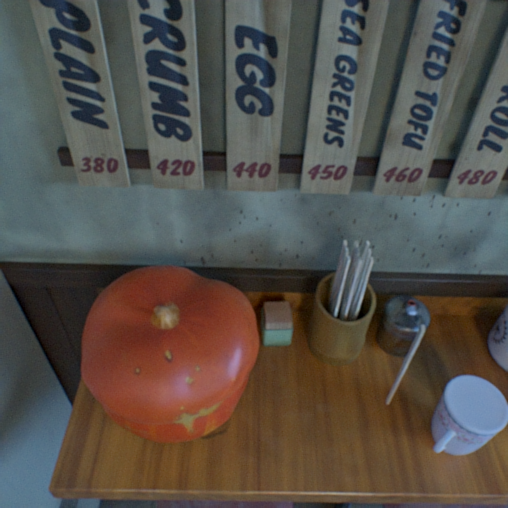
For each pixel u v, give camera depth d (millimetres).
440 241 781
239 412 740
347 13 504
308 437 716
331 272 826
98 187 701
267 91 564
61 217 743
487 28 540
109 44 553
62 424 1089
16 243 784
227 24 512
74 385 1117
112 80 584
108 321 629
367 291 766
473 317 894
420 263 818
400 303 793
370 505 1503
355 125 595
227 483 664
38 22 510
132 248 792
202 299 640
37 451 959
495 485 677
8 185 699
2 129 632
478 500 676
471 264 820
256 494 659
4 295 811
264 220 748
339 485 668
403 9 526
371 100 603
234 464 683
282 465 685
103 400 585
